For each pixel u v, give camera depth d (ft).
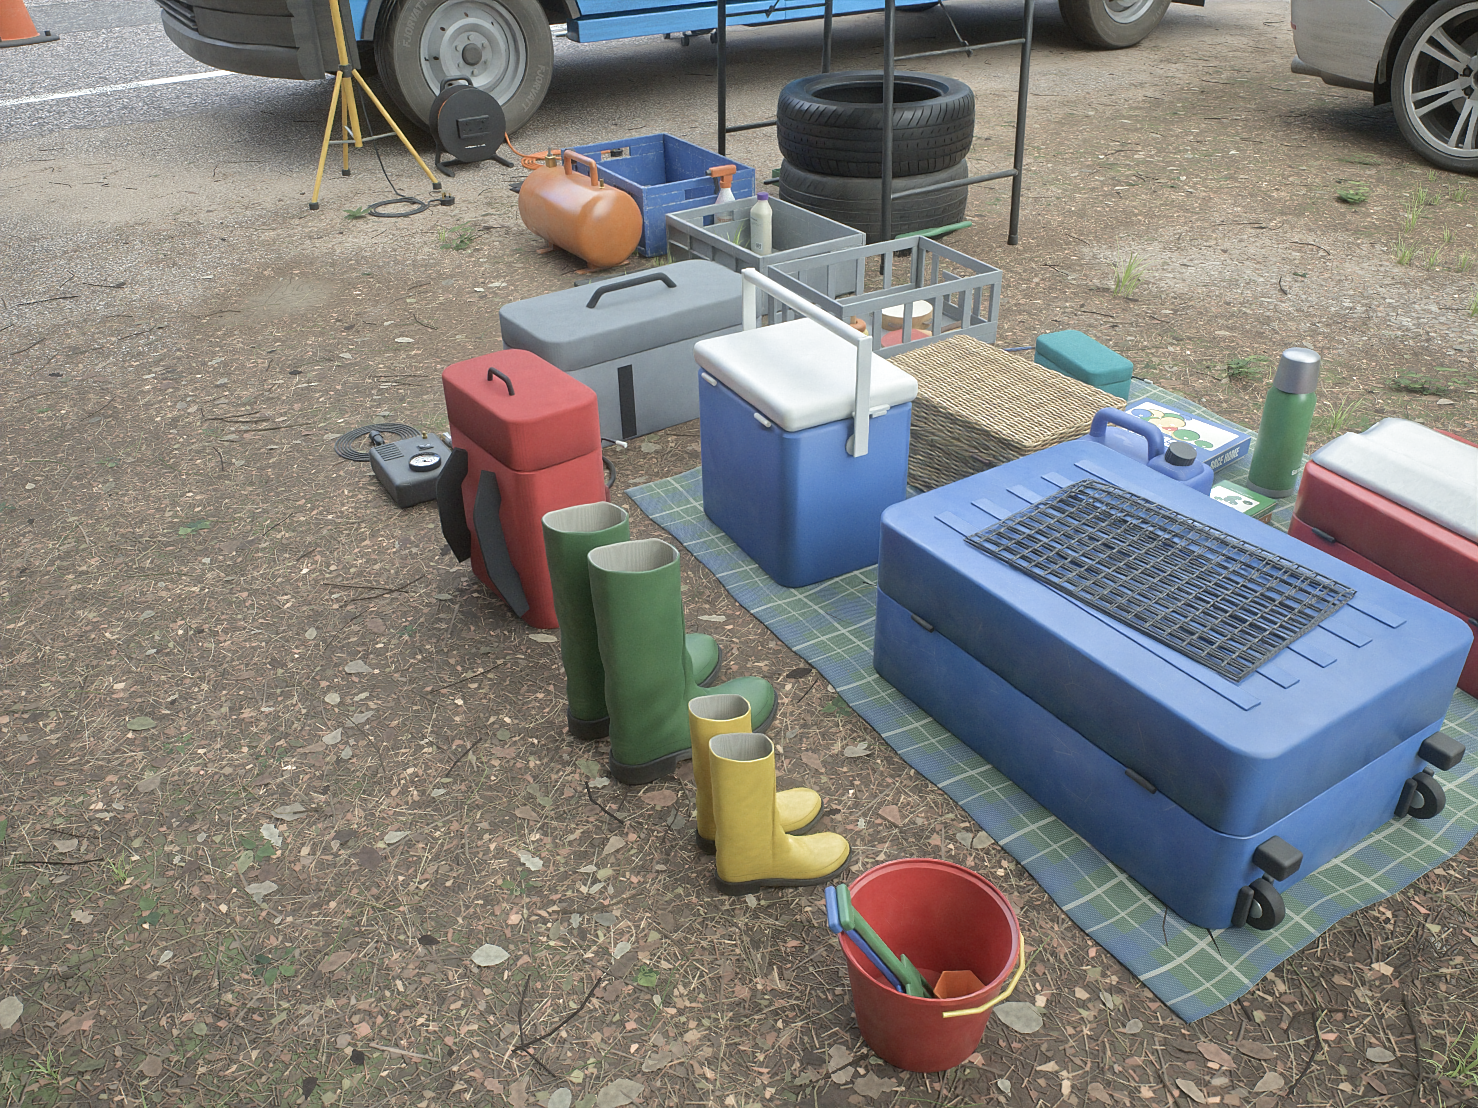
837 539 7.159
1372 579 5.480
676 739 5.818
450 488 6.917
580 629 5.743
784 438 6.704
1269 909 4.838
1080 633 5.173
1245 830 4.694
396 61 15.454
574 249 11.868
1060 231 12.929
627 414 8.809
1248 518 5.956
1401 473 6.578
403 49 15.421
